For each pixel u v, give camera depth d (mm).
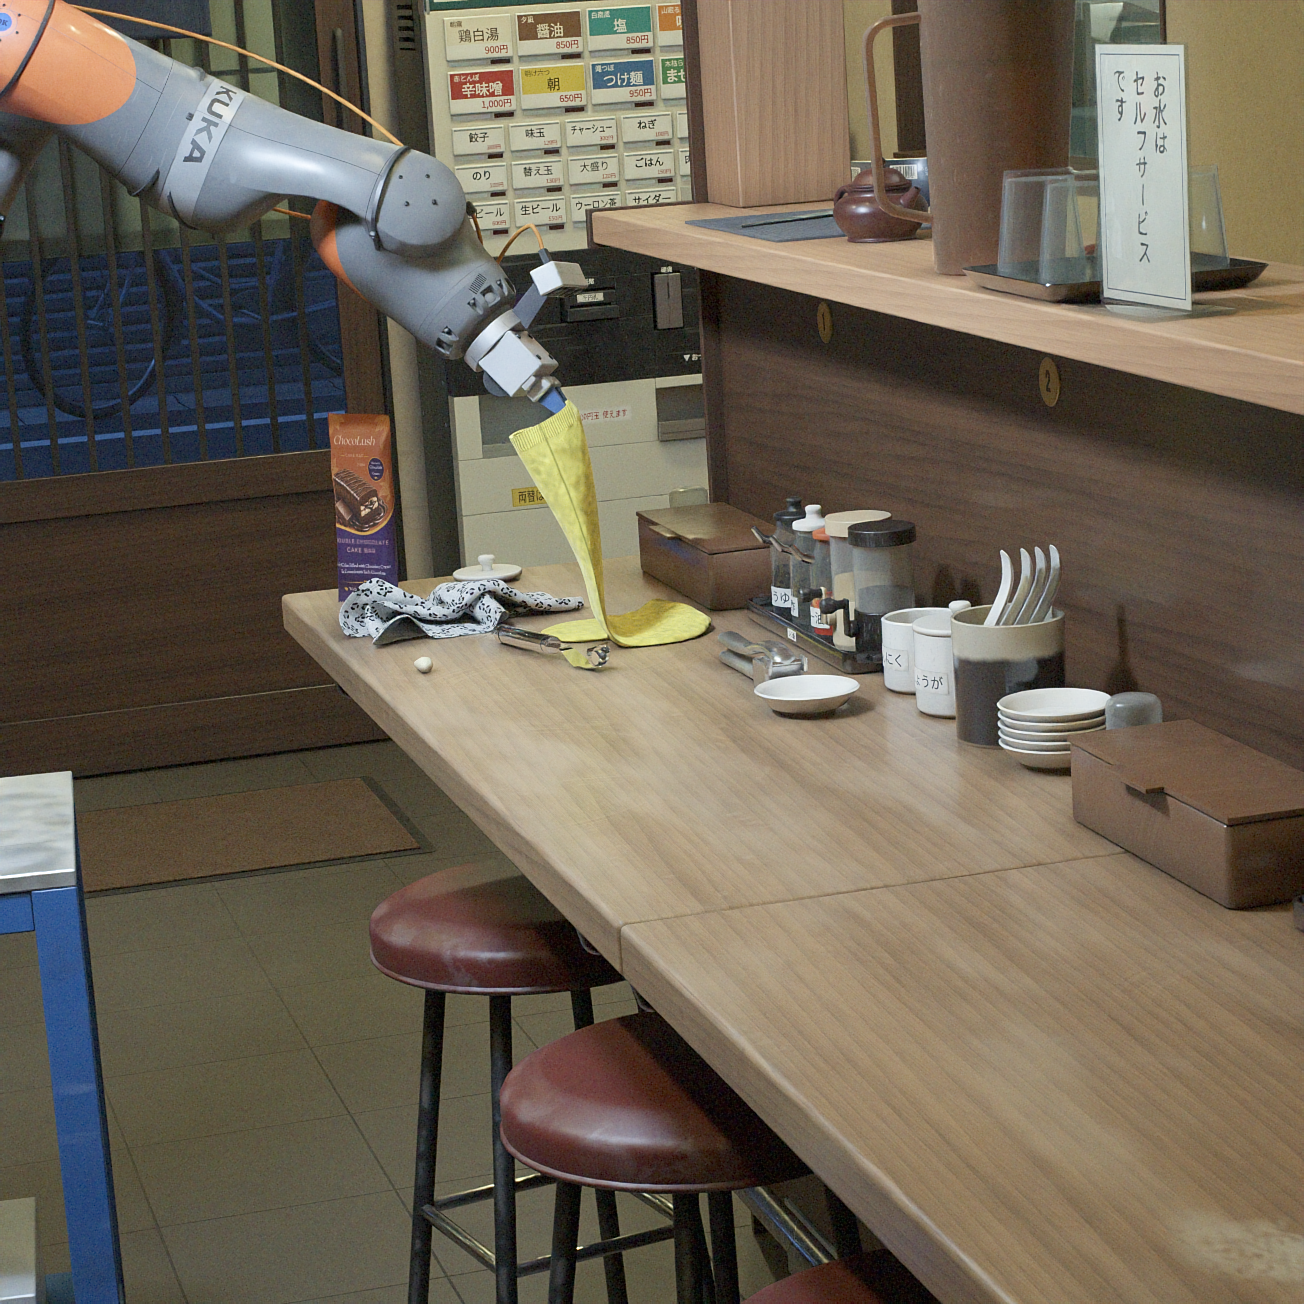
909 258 2813
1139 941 2065
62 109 2933
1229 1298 1517
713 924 2159
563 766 2613
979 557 2911
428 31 5904
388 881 5473
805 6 3474
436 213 2965
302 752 6433
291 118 2994
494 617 3169
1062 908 2145
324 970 5001
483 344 3003
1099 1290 1536
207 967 5054
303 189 2960
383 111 6229
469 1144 4217
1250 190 4776
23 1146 4312
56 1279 3287
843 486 3251
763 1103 1887
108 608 6281
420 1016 4750
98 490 6223
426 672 2999
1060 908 2146
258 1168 4178
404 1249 3881
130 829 5894
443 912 3199
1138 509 2564
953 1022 1932
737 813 2436
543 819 2454
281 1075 4530
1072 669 2733
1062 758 2478
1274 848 2114
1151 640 2569
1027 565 2597
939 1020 1937
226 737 6383
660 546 3346
